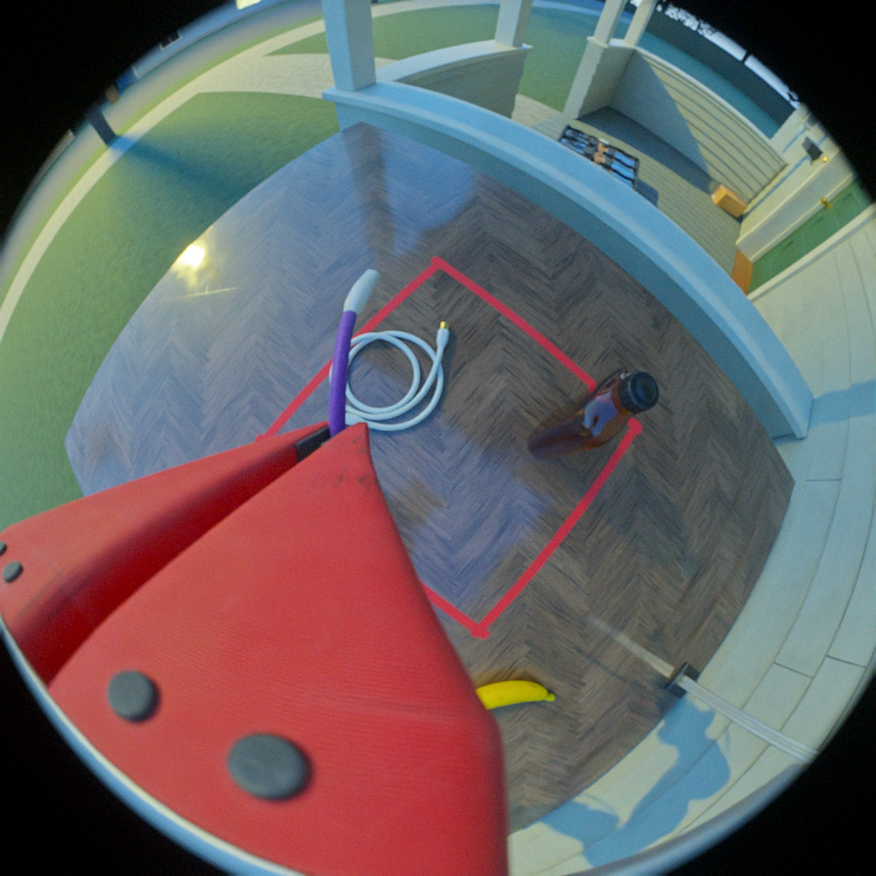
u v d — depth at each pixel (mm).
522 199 509
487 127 568
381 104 576
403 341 458
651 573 431
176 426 424
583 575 427
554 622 416
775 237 1220
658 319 489
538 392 458
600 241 652
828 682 143
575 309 480
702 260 548
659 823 190
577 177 555
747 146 1124
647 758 361
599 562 430
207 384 436
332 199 491
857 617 161
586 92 1350
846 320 433
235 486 54
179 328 445
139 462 411
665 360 479
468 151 639
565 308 479
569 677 404
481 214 498
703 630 420
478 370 458
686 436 463
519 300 476
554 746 383
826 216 657
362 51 452
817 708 127
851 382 383
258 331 450
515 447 446
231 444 426
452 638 407
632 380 242
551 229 501
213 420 429
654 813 221
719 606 427
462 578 419
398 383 450
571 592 423
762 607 407
